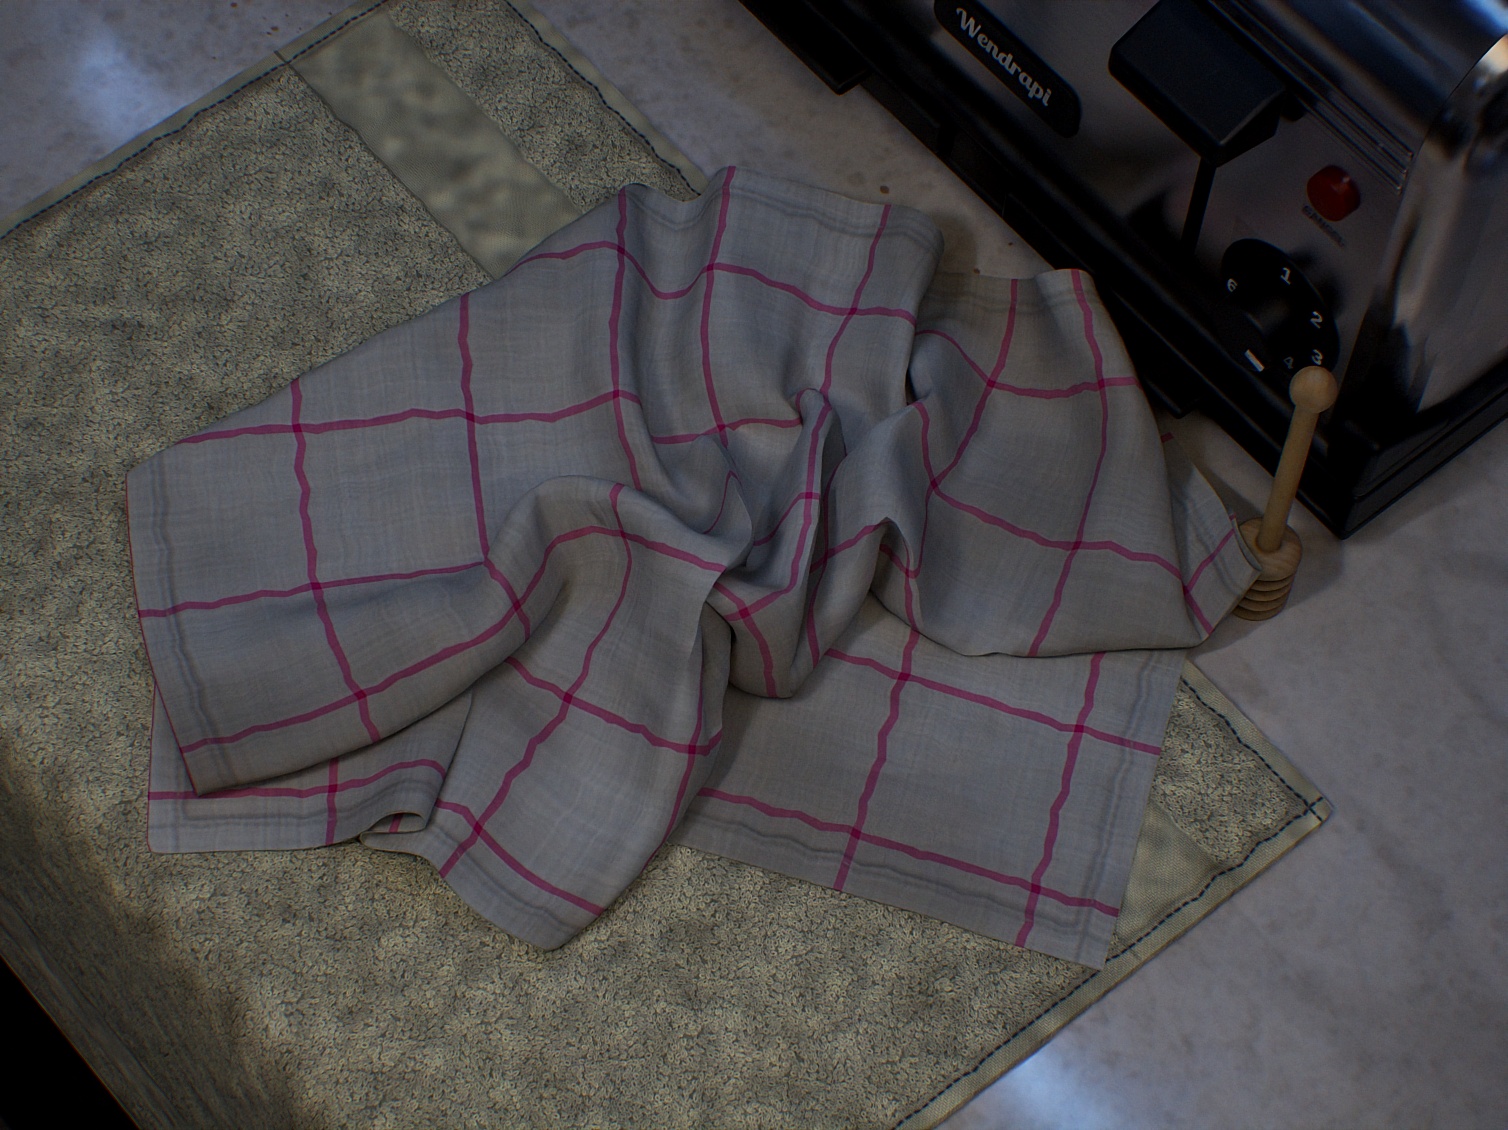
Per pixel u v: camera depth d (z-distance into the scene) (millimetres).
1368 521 1039
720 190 1074
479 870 976
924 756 1005
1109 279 1057
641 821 978
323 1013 959
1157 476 1030
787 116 1122
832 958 975
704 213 1082
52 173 1101
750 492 1038
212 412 1055
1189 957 984
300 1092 953
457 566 1029
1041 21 1019
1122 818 998
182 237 1086
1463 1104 965
